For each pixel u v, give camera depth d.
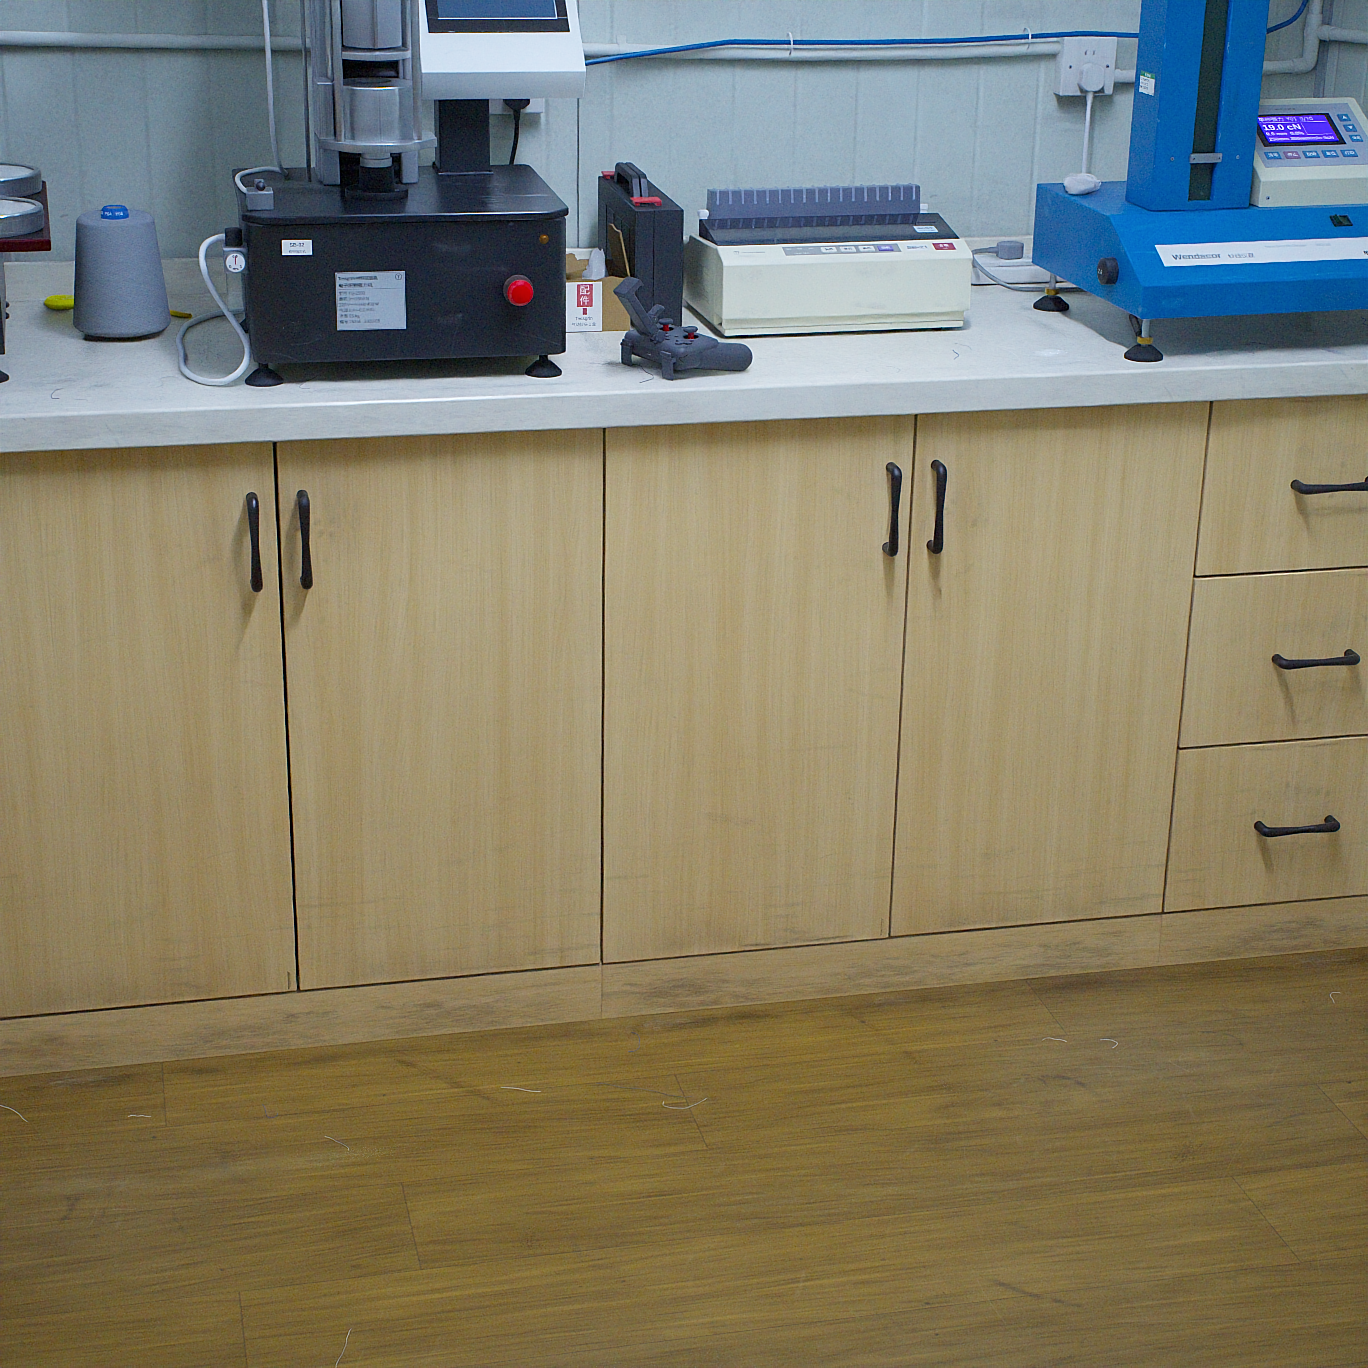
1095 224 3.370
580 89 3.254
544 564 3.182
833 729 3.359
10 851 3.156
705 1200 3.014
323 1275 2.856
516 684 3.232
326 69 3.171
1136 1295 2.845
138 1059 3.301
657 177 3.705
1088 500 3.324
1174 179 3.346
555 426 3.094
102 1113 3.184
